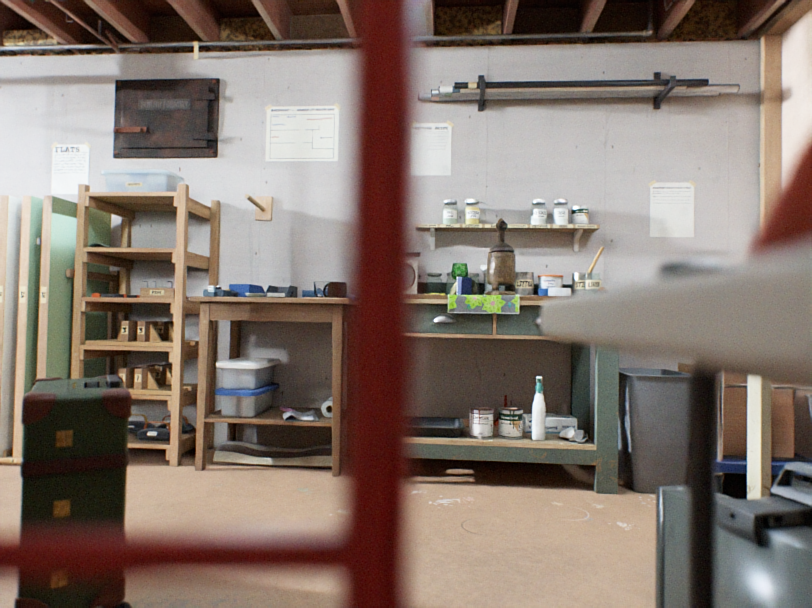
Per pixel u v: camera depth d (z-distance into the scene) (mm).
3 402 2600
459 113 2963
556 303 539
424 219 2963
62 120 3153
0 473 2461
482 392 2912
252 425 3011
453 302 2363
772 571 912
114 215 3111
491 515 2050
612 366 2343
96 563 183
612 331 347
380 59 192
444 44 3026
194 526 1888
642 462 2346
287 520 1960
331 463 2619
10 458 2573
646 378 2333
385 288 189
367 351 189
